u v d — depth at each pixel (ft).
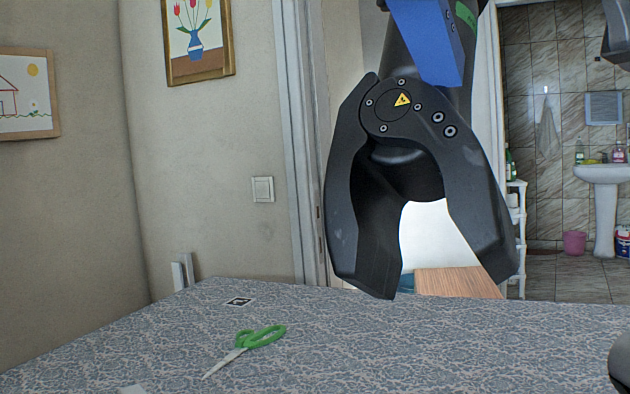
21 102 4.498
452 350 2.607
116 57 5.655
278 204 4.918
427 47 0.814
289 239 4.924
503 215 0.750
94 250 5.411
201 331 3.182
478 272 7.960
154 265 6.035
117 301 5.697
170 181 5.633
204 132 5.247
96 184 5.442
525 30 13.631
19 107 4.481
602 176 11.988
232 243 5.311
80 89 5.210
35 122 4.652
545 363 2.320
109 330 3.270
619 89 12.602
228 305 3.667
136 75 5.645
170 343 3.006
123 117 5.788
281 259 5.016
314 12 4.648
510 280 10.427
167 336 3.123
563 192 13.897
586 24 12.729
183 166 5.487
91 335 3.187
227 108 5.037
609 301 9.771
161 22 5.311
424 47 0.817
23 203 4.607
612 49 1.325
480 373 2.316
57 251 4.967
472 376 2.297
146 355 2.838
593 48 12.759
